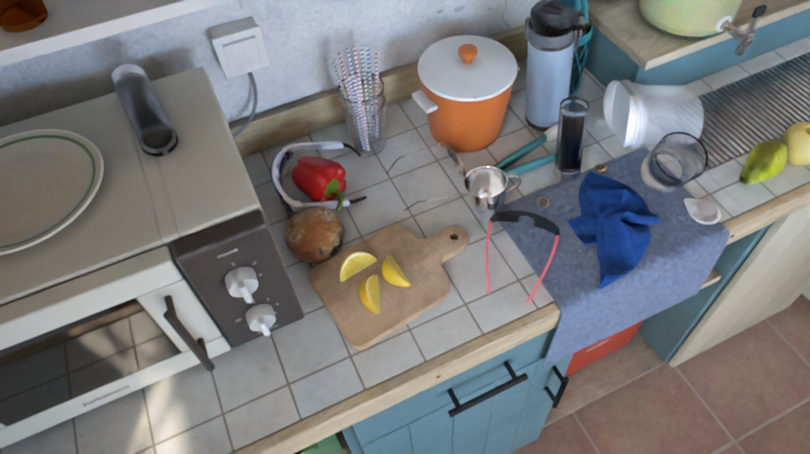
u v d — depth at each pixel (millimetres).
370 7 1071
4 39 659
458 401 991
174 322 721
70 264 705
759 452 1657
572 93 1203
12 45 652
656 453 1665
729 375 1792
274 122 1138
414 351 911
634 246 982
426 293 951
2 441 818
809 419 1706
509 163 1116
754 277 1379
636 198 1053
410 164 1143
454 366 911
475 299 962
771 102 1210
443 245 1006
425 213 1070
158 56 962
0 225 732
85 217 747
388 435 1044
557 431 1710
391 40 1146
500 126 1142
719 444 1674
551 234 1027
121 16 678
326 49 1095
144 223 738
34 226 729
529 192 1091
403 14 1114
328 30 1067
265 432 846
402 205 1083
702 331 1558
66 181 772
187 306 781
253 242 745
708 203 1043
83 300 688
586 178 1098
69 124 850
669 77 1200
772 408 1728
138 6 688
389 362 902
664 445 1677
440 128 1117
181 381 896
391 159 1153
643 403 1750
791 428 1693
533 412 1390
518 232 1032
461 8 1165
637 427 1709
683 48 1113
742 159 1120
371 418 945
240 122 1114
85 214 750
